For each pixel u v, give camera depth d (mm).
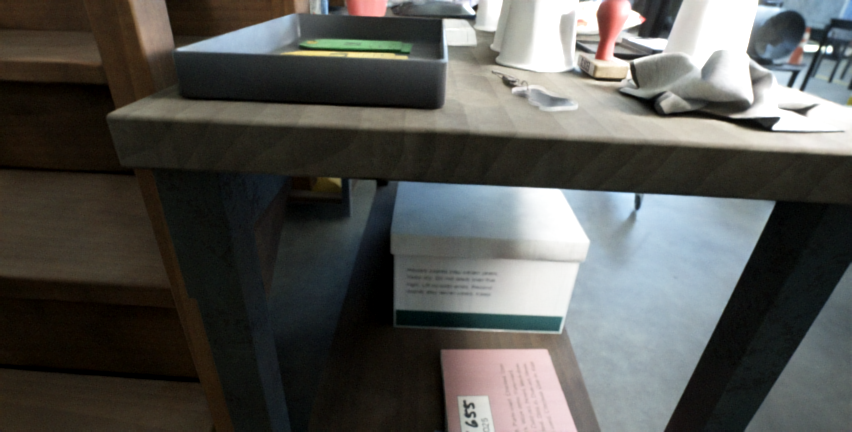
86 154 760
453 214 939
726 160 280
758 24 3031
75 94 708
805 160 278
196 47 329
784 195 290
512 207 977
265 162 292
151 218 409
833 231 325
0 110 725
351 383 851
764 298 370
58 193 696
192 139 286
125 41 331
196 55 299
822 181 284
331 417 784
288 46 513
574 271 906
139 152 292
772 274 362
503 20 545
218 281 370
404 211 942
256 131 282
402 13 919
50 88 704
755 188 288
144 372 632
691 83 319
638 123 306
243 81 307
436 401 823
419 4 925
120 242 582
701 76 331
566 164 285
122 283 511
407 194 1013
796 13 2979
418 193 1020
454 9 930
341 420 779
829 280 346
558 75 441
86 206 663
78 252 558
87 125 733
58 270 524
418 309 963
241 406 450
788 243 348
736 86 308
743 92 309
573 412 812
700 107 339
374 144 284
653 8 2784
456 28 740
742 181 286
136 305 526
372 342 947
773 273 361
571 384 868
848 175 281
